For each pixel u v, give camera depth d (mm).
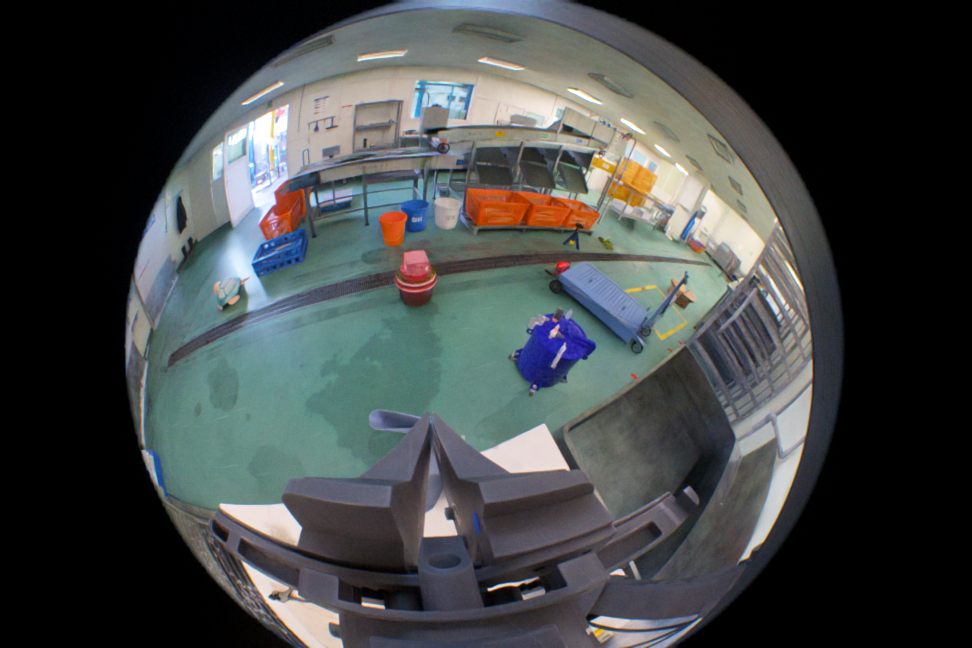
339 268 1750
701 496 404
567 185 2578
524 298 1912
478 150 2250
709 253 6819
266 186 3230
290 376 1141
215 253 1620
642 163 7518
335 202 2273
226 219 2117
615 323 1759
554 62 1155
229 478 615
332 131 2322
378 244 2027
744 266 5265
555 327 1113
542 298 1960
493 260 2158
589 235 3111
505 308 1799
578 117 1811
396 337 1466
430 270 1505
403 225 1918
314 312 1445
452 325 1607
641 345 1716
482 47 1000
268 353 1175
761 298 937
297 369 1180
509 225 2486
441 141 1758
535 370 1291
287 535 202
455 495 70
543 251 2461
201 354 933
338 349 1327
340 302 1542
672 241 5096
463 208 2590
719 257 6012
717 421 583
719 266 6594
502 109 3240
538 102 3163
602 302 1826
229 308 1257
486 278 1972
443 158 1977
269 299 1418
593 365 1640
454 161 2055
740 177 1139
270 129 2186
